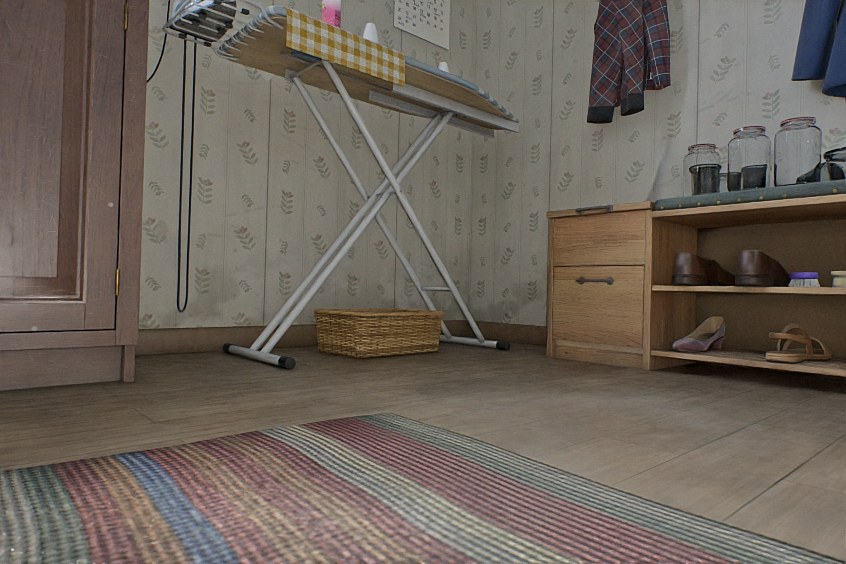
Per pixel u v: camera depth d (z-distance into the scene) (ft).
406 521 1.481
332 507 1.561
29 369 3.232
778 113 4.879
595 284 5.043
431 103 5.769
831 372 3.714
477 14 7.695
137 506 1.527
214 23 4.412
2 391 3.120
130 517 1.460
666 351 4.563
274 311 5.706
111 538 1.340
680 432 2.589
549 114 6.729
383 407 2.962
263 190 5.614
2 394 3.039
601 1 5.956
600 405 3.164
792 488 1.866
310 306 5.992
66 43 3.228
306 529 1.413
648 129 5.777
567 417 2.838
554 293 5.376
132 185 3.462
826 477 1.990
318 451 2.061
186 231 5.104
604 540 1.383
